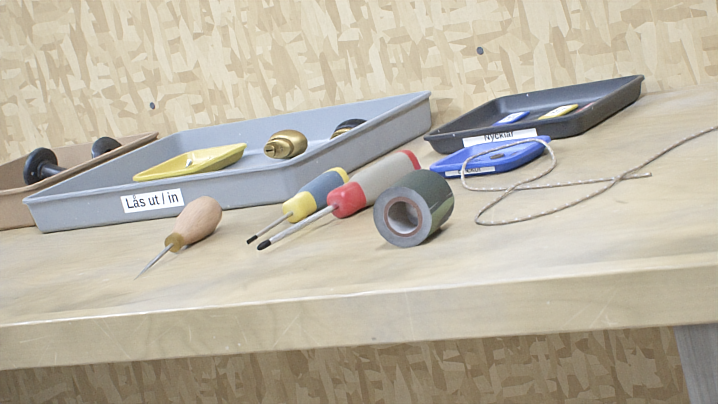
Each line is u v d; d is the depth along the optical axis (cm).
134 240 174.5
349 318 132.0
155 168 203.4
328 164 175.3
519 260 127.5
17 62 225.5
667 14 175.3
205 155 206.5
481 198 151.1
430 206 139.3
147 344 144.2
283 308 135.2
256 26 203.3
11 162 222.1
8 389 244.7
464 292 125.6
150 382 229.5
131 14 212.9
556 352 194.1
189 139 210.5
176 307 141.8
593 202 138.8
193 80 210.7
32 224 198.1
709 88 172.0
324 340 133.9
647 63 178.0
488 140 170.7
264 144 204.3
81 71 220.1
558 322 122.1
